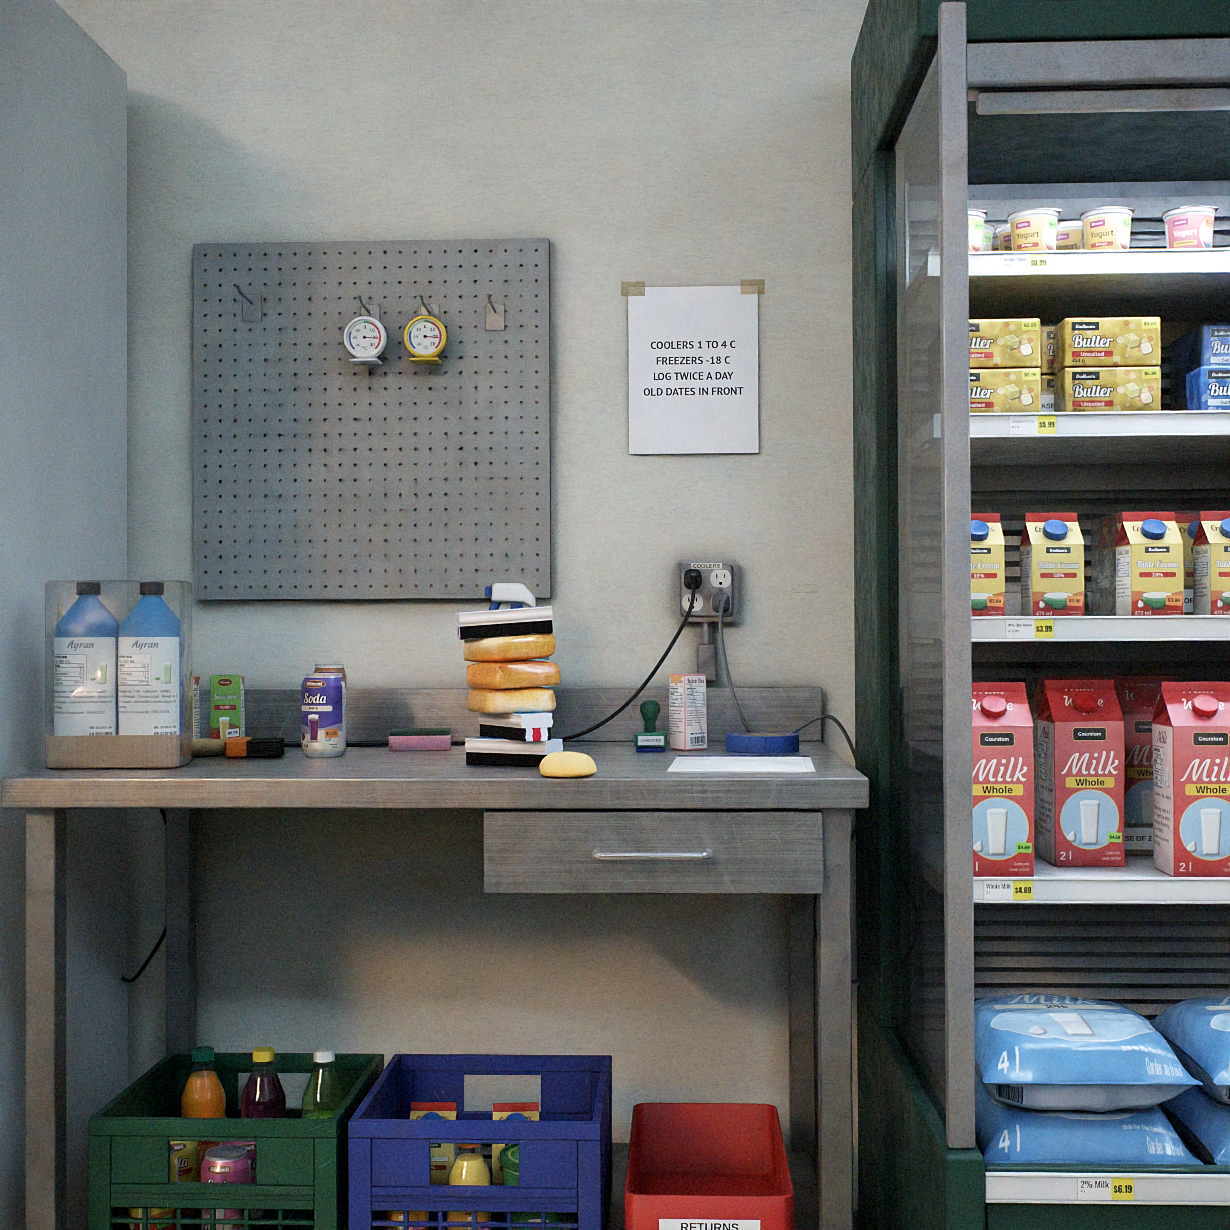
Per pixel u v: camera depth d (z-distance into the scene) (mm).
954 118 1732
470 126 2641
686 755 2266
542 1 2639
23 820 2179
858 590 2489
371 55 2650
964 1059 1720
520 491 2604
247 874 2643
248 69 2659
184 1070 2370
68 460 2346
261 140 2657
